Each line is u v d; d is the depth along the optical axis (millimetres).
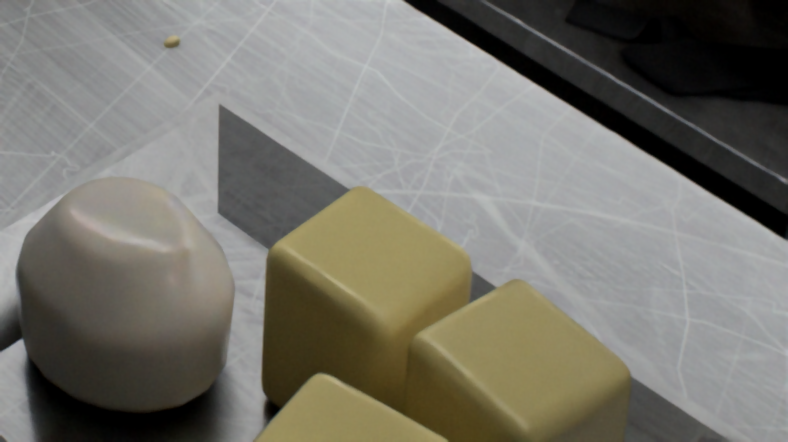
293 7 510
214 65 484
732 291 410
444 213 432
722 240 425
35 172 442
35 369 377
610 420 327
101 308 355
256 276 403
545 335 334
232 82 477
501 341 332
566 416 319
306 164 421
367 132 459
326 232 359
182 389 360
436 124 463
